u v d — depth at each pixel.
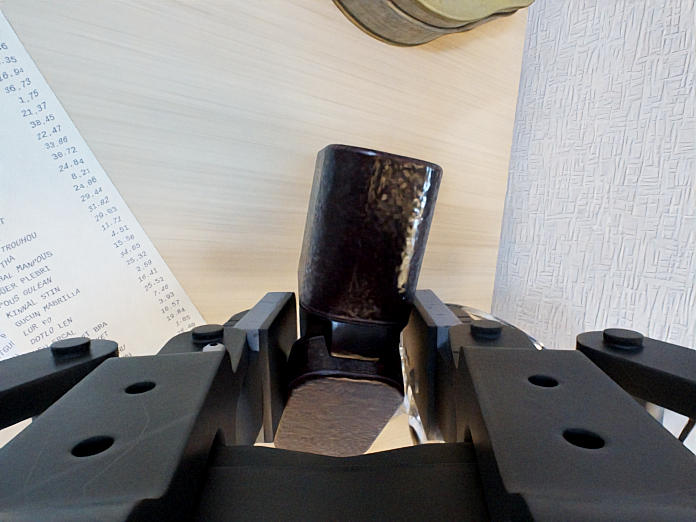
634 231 0.228
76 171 0.146
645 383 0.051
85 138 0.147
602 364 0.056
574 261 0.255
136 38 0.151
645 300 0.223
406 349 0.104
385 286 0.083
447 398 0.066
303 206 0.199
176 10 0.157
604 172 0.242
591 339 0.061
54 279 0.146
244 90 0.176
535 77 0.280
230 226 0.180
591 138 0.248
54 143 0.141
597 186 0.245
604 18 0.243
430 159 0.240
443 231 0.254
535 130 0.279
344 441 0.103
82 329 0.153
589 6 0.250
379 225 0.080
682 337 0.208
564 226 0.261
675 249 0.212
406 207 0.080
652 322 0.220
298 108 0.190
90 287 0.153
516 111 0.292
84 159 0.147
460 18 0.184
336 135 0.203
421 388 0.082
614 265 0.236
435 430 0.076
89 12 0.142
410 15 0.182
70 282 0.149
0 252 0.137
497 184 0.276
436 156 0.242
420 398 0.083
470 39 0.245
